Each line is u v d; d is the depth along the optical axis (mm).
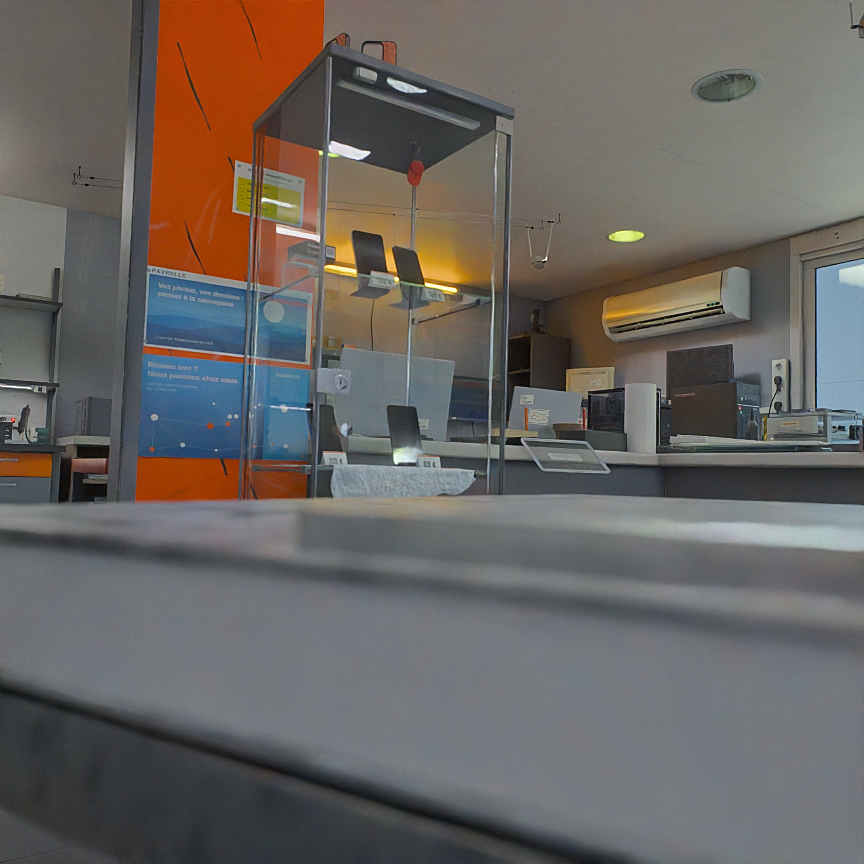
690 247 4567
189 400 1897
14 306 3998
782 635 144
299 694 208
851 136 3072
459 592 180
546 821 167
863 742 140
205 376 1921
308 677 207
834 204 3814
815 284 4216
